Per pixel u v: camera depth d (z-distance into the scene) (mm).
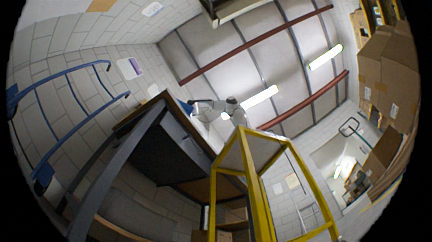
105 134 757
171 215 800
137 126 426
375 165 249
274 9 2260
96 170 518
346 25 1729
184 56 2691
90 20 569
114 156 271
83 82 712
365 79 381
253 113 3136
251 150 684
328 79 2752
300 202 1652
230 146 640
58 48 426
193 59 2614
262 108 3084
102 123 773
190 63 2743
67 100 513
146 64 1834
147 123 483
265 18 2352
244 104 2609
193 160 646
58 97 435
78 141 495
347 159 3163
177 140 621
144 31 1567
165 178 757
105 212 194
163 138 614
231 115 1310
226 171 724
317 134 2864
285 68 2719
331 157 3515
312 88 2865
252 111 3117
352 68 2183
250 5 1706
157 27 1753
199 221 994
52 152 178
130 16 982
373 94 331
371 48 300
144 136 617
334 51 2098
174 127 659
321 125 2991
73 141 454
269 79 2824
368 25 817
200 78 2856
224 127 3292
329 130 2643
